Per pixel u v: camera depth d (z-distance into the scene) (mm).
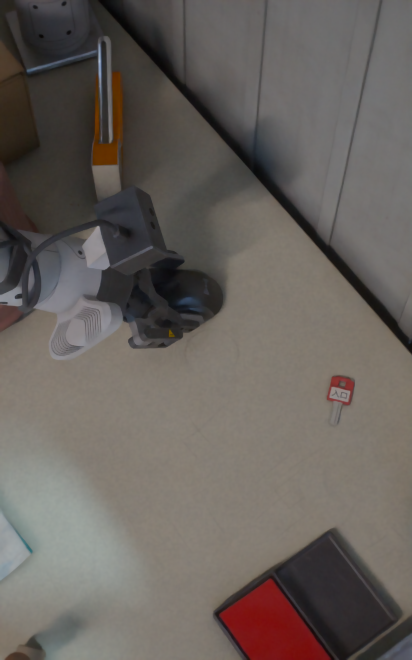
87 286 929
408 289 1051
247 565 967
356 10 858
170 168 1190
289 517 990
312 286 1115
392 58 850
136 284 1001
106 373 1063
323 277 1120
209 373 1064
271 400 1050
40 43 1244
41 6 1184
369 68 890
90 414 1041
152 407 1045
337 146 1011
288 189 1177
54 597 951
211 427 1035
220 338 1084
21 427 1034
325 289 1113
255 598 938
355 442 1028
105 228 900
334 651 921
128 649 929
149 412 1043
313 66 974
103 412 1042
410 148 903
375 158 966
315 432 1033
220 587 957
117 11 1331
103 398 1050
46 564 966
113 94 1168
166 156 1198
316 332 1088
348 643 929
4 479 1007
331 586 955
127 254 885
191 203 1166
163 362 1070
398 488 1005
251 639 920
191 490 1003
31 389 1054
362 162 993
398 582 960
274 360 1072
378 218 1026
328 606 946
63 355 946
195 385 1057
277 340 1083
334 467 1015
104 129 1120
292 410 1045
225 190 1175
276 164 1169
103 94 1122
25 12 1204
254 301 1105
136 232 885
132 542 978
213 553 973
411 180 931
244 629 925
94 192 1173
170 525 986
